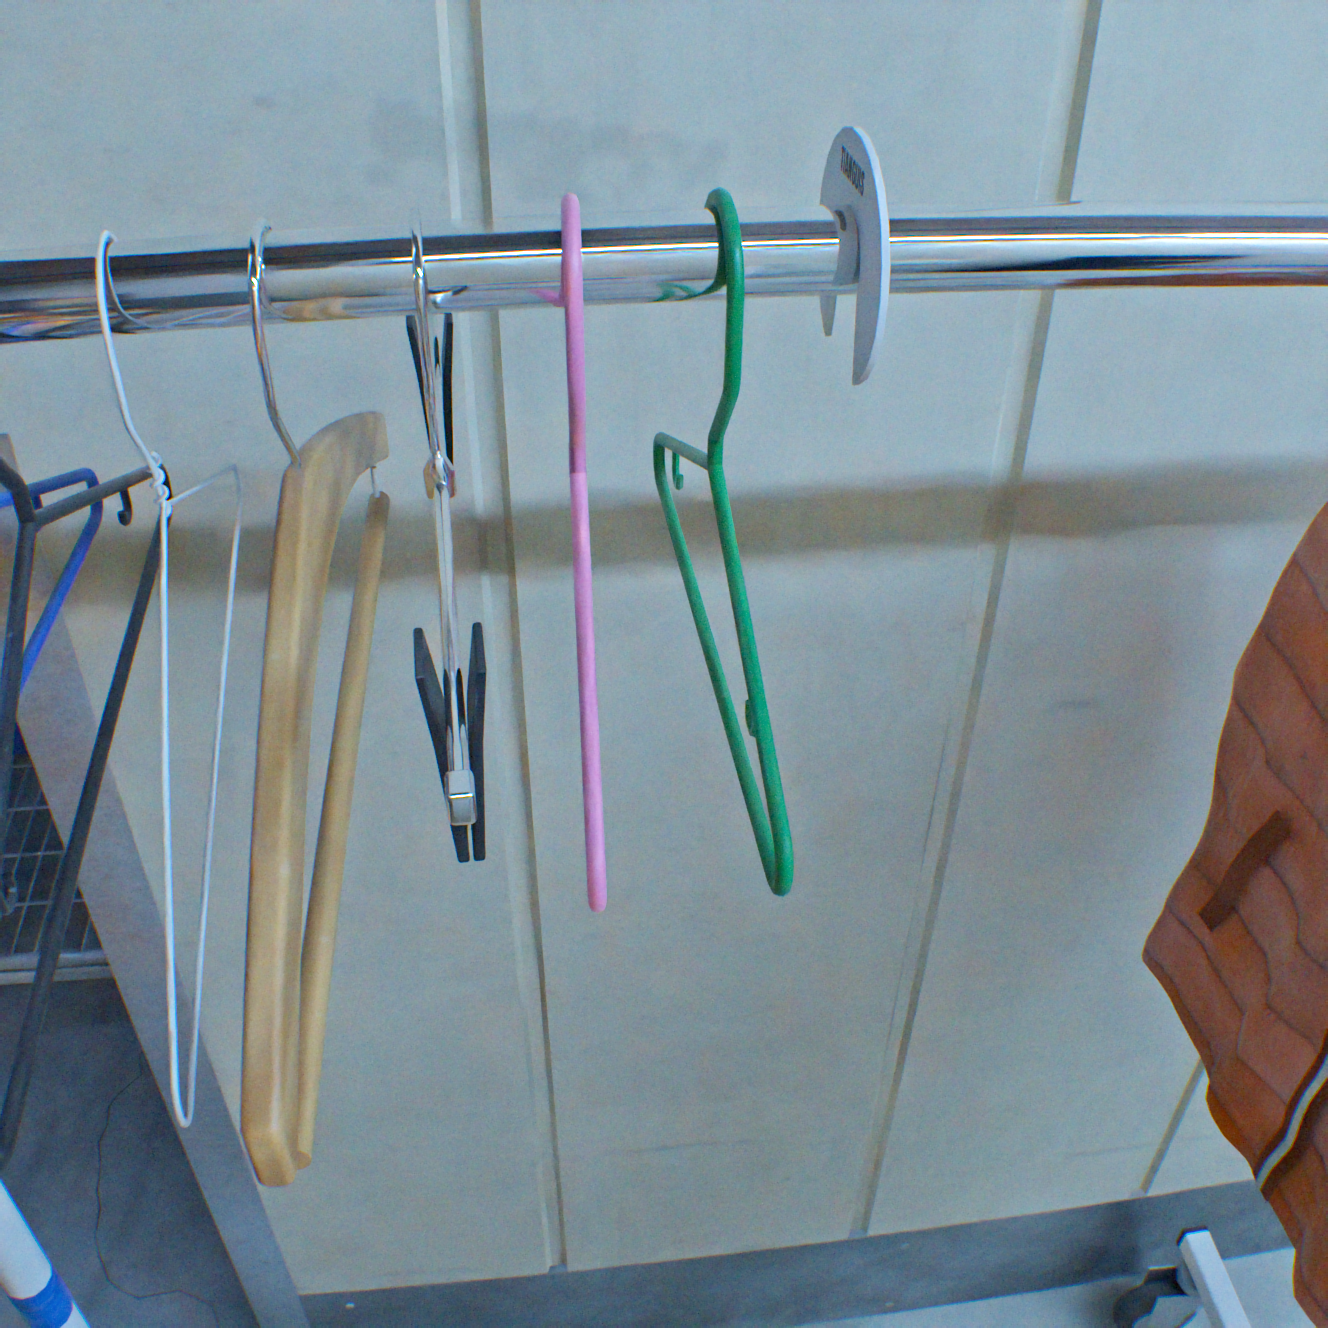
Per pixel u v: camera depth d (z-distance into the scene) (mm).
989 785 1029
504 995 1111
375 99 670
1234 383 835
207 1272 1599
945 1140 1336
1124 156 735
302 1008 458
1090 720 1000
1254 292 796
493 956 1079
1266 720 907
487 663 899
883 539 877
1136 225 463
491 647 897
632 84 682
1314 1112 865
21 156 662
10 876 442
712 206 466
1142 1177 1458
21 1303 805
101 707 882
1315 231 470
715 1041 1184
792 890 1074
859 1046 1216
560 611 881
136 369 743
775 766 455
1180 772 1047
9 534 789
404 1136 1219
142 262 430
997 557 905
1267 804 905
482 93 678
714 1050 1192
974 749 1003
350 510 816
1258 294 798
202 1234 1640
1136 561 913
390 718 918
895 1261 1482
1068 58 705
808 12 669
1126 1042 1271
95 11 625
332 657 881
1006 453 857
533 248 442
